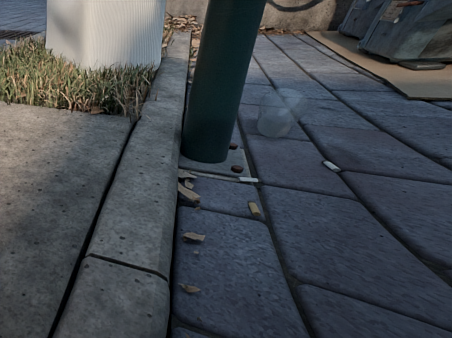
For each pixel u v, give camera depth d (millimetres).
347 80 1076
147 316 299
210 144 596
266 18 1927
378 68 1150
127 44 995
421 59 1126
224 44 542
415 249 458
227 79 556
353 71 1159
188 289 372
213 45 551
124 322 295
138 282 330
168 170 514
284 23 1908
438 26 1100
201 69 575
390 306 381
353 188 565
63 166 525
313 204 517
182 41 1484
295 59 1350
